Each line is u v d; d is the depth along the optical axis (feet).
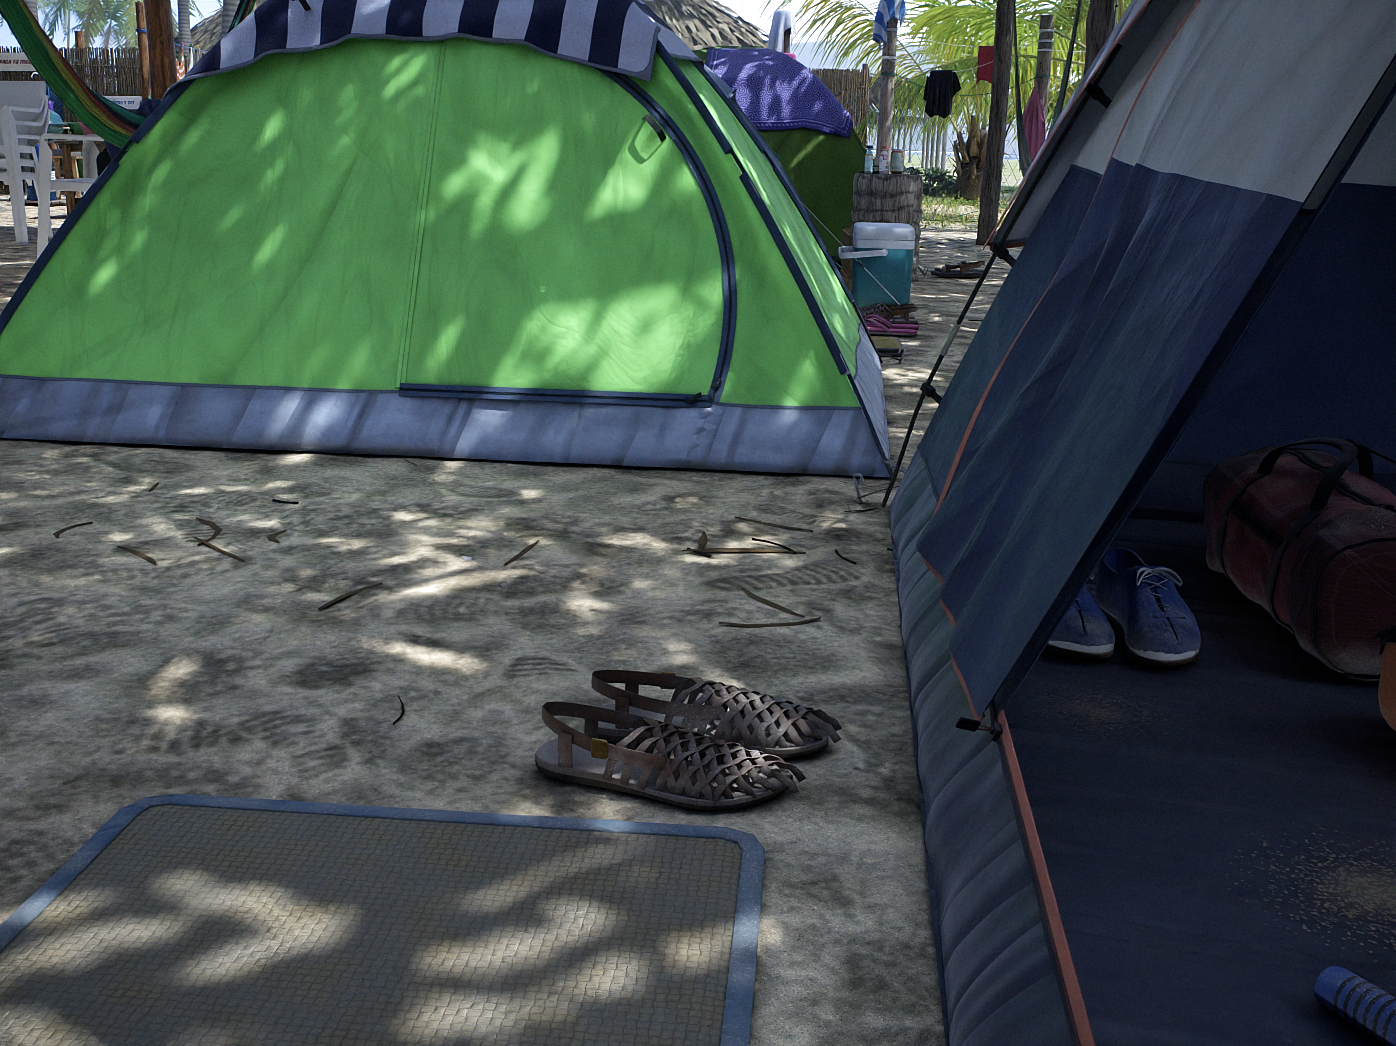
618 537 7.692
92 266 9.949
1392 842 4.350
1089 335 4.812
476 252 9.711
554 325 9.548
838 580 6.952
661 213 9.660
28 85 28.043
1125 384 4.261
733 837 4.281
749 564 7.196
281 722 5.150
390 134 9.960
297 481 8.771
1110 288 4.810
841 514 8.282
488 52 10.039
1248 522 6.359
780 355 9.332
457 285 9.671
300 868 4.050
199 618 6.211
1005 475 5.204
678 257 9.566
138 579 6.749
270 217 9.909
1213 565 6.951
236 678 5.566
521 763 4.869
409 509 8.131
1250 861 4.223
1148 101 5.493
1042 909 3.177
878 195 22.346
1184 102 4.992
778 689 5.552
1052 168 7.126
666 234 9.618
